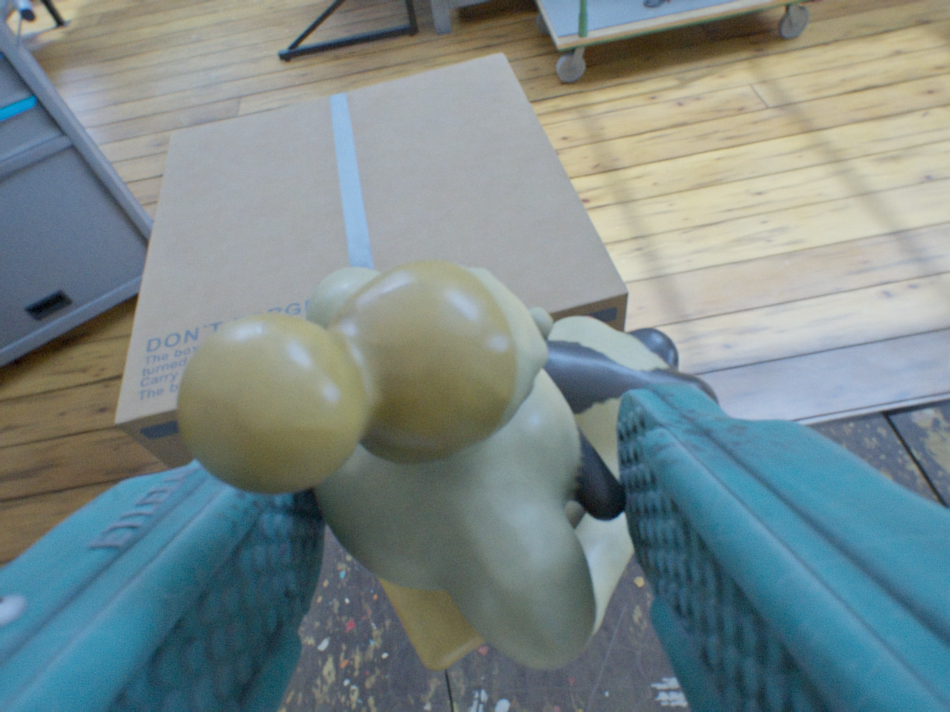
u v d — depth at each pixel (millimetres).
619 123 1908
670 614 71
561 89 2076
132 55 2758
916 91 1795
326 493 81
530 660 74
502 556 72
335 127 983
